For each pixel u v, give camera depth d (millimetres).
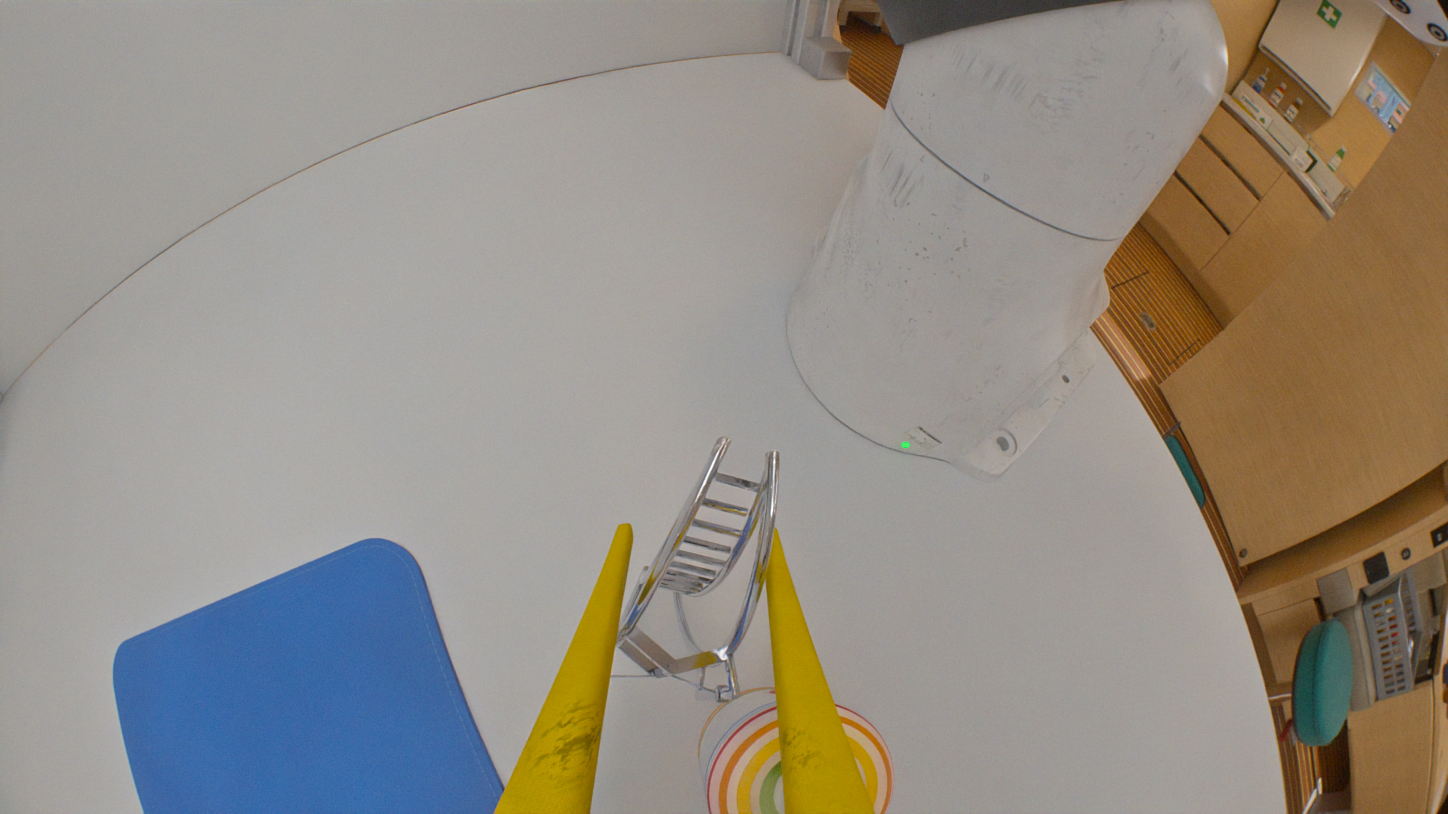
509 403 247
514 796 58
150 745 119
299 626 178
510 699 180
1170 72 72
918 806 163
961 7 97
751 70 440
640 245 304
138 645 147
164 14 145
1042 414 250
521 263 294
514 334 268
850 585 213
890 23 131
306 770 144
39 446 189
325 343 260
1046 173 116
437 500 220
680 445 242
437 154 355
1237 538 1036
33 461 180
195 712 141
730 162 353
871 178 181
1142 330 1483
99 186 203
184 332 261
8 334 179
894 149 158
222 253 303
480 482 226
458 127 376
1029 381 182
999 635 201
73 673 117
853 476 238
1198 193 1446
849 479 237
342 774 147
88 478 191
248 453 221
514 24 346
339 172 349
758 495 112
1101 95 88
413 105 368
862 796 60
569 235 307
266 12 213
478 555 210
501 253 298
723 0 397
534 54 382
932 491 236
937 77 123
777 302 287
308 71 282
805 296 260
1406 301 341
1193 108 78
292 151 334
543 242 303
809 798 61
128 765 106
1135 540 224
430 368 255
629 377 258
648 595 106
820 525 226
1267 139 975
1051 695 185
